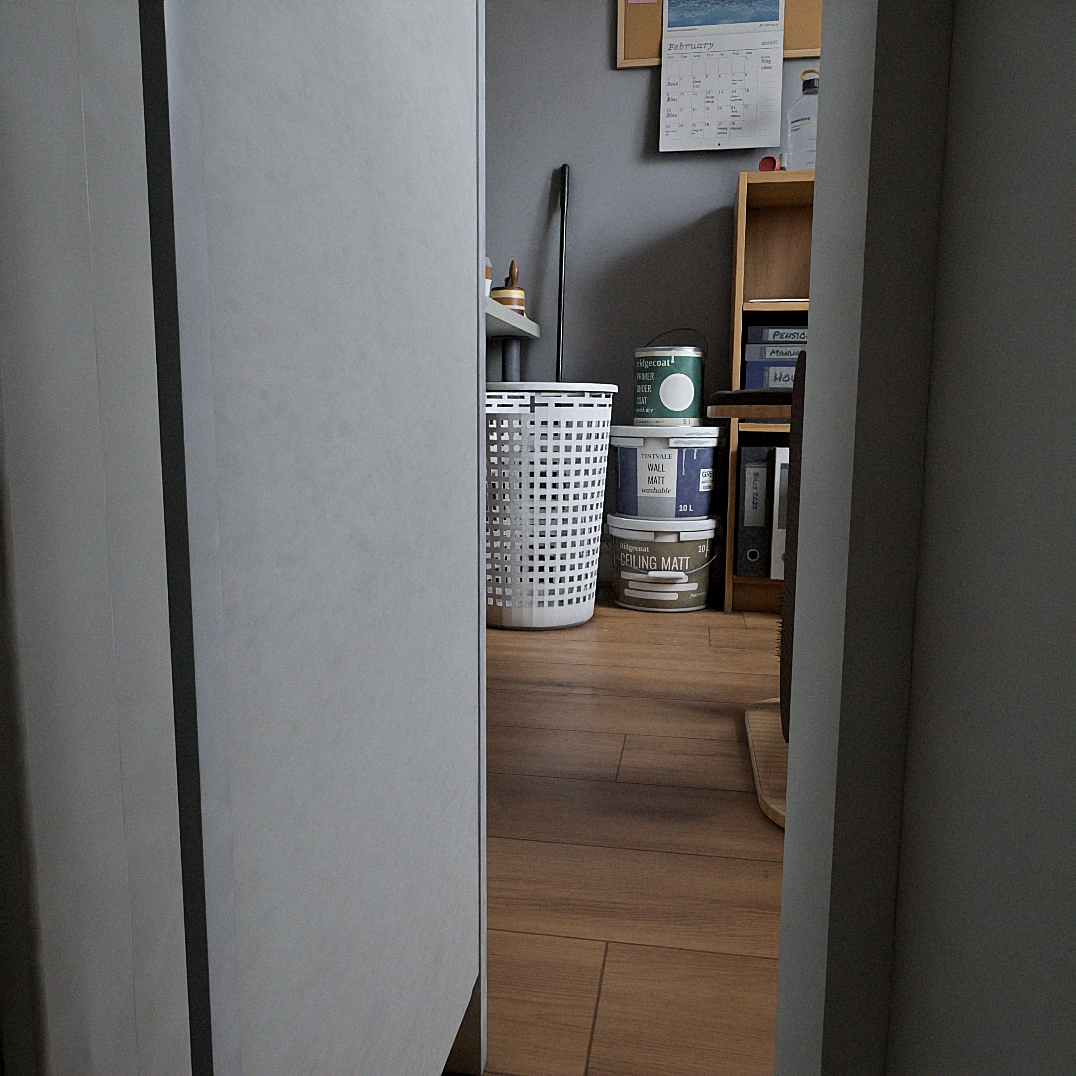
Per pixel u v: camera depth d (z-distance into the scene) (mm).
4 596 174
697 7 2370
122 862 211
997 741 182
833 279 209
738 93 2366
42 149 179
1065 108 161
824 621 216
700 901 932
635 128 2449
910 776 212
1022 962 176
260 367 309
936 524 201
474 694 633
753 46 2354
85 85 207
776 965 824
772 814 1113
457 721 588
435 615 530
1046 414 167
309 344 347
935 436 200
